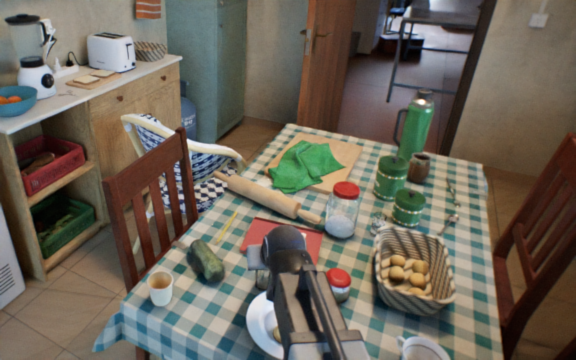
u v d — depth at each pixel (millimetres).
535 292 1157
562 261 1089
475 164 1539
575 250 1063
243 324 903
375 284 1005
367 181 1435
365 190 1383
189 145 1559
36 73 1819
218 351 843
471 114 2756
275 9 3142
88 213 2202
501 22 2470
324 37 2434
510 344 1260
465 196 1347
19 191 1746
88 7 2337
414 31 7437
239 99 3484
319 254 1103
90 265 2098
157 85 2422
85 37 2369
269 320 906
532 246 1269
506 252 1490
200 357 874
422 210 1187
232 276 1033
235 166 3011
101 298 1905
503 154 2759
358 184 1417
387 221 1230
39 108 1780
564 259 1085
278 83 3387
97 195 2219
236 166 3011
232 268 1058
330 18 2438
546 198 1285
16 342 1697
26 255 1972
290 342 481
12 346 1680
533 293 1161
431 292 973
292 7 3070
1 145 1663
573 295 1910
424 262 1025
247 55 3424
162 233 1280
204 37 2918
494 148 2771
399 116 1487
